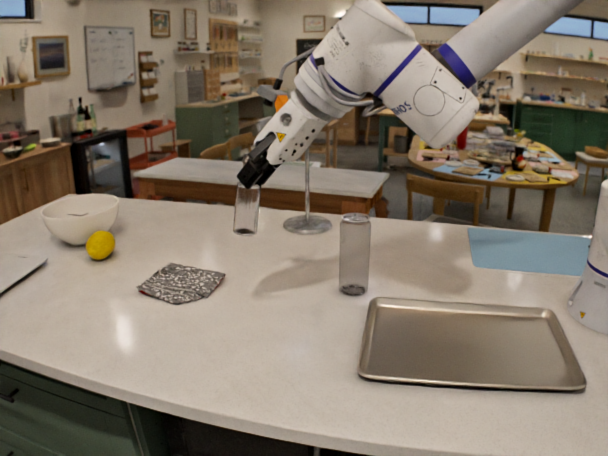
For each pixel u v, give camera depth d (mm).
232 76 6998
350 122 7507
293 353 814
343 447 626
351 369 769
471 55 704
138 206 1624
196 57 5839
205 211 1564
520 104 6795
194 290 1001
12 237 1334
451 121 618
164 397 692
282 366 778
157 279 1042
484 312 925
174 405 684
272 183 2148
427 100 615
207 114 5403
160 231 1386
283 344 841
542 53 6714
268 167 791
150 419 930
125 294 1010
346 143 7688
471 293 1012
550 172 2761
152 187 2382
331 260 1190
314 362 789
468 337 846
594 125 6453
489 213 4391
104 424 901
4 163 2624
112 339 839
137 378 733
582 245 1258
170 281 1036
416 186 2476
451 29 7092
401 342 839
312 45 7745
